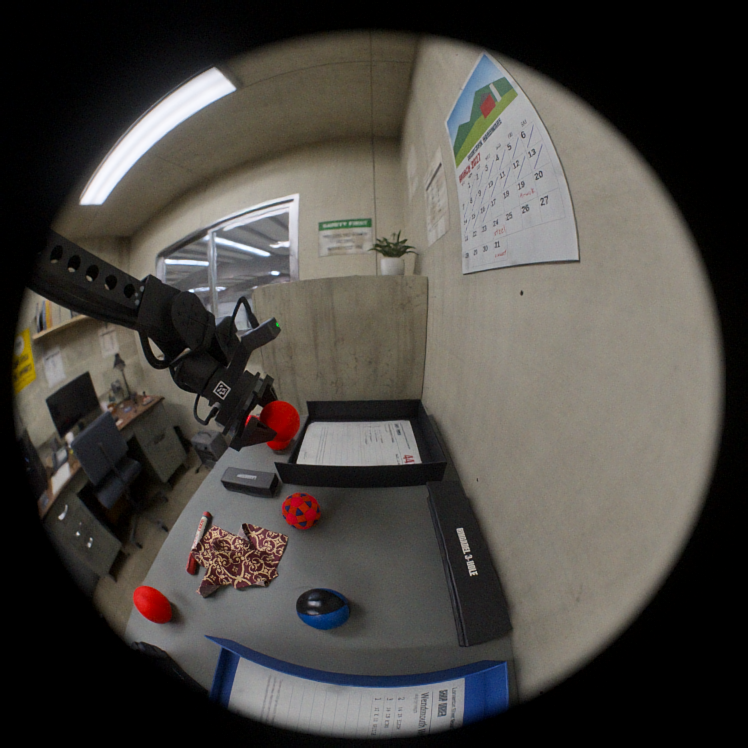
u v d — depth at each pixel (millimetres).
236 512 295
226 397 241
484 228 232
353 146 673
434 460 425
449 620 131
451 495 287
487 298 278
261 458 446
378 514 320
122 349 988
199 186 676
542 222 117
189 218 789
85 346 516
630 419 61
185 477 1245
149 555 472
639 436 50
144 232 728
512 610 106
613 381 80
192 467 1375
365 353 714
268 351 714
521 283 189
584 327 108
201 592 118
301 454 462
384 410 597
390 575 213
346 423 586
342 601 147
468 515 249
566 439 132
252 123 321
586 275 91
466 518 244
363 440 514
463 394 399
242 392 242
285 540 260
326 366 735
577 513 94
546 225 114
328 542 267
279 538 262
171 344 197
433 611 149
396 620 143
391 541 269
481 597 126
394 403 587
